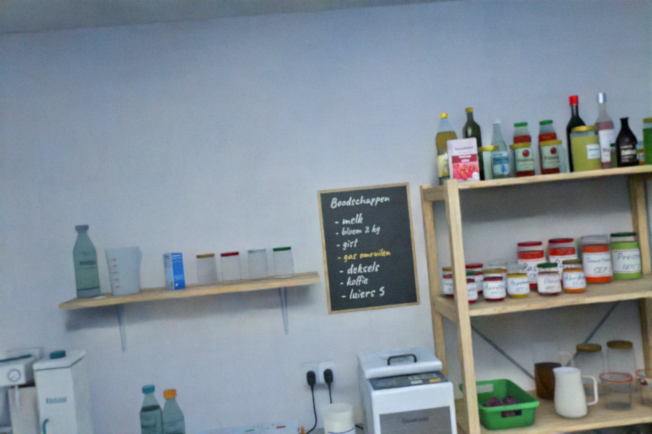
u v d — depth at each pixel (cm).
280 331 224.3
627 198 232.7
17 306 217.7
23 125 217.0
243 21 221.8
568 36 230.2
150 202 220.4
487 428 193.7
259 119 222.7
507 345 230.2
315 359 225.3
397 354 205.4
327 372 218.1
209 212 221.9
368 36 225.0
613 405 205.3
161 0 198.6
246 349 223.5
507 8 228.5
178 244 221.3
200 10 211.5
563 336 231.7
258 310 223.6
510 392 215.8
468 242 228.7
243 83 222.1
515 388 211.4
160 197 220.6
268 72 222.7
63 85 217.8
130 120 219.5
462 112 227.8
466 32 227.5
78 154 218.4
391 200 225.2
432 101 227.0
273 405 224.5
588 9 230.6
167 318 221.4
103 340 219.9
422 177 227.1
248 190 222.8
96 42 218.3
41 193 217.7
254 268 223.3
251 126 222.5
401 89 226.1
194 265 221.8
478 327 229.4
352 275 224.6
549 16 229.6
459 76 227.6
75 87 218.0
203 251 221.9
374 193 224.7
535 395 222.7
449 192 187.1
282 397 224.7
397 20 225.7
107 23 215.7
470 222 228.6
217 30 221.2
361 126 225.3
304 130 223.9
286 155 223.5
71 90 218.0
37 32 216.9
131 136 219.6
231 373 223.2
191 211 221.5
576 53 230.5
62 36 217.5
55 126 217.8
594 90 231.2
